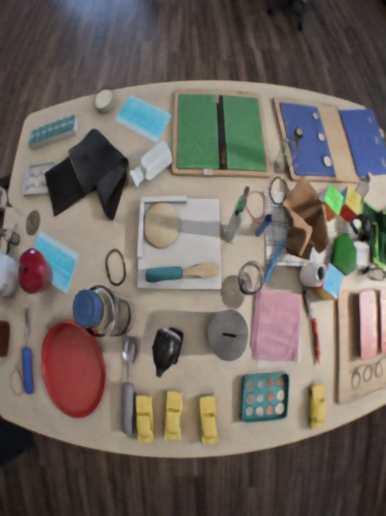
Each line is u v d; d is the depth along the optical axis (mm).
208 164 635
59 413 527
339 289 524
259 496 1074
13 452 906
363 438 1097
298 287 584
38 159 678
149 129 680
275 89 712
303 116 670
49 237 623
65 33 1846
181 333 562
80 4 1962
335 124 671
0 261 520
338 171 635
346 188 582
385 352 497
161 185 644
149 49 1707
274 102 686
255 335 558
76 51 1760
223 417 527
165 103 700
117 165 645
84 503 1064
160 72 1644
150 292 590
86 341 561
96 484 1098
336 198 567
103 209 606
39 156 681
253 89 710
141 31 1767
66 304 586
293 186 639
